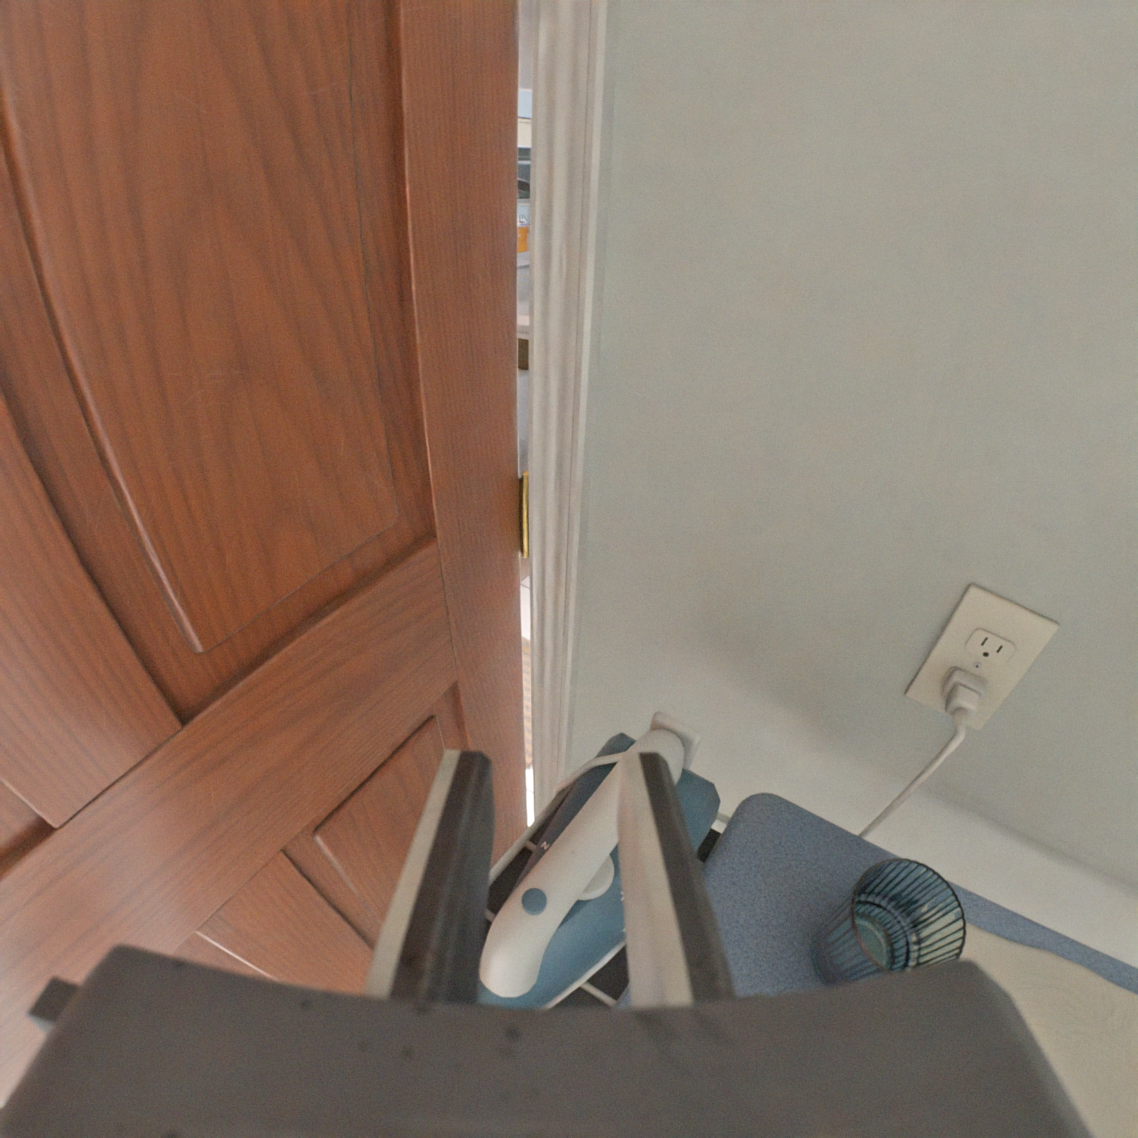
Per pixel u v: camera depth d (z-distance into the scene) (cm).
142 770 27.2
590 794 39.1
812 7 20.7
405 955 5.7
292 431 29.9
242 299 24.0
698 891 6.8
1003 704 34.3
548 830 38.8
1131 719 28.0
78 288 17.1
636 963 7.5
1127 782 29.6
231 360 24.9
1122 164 16.4
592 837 30.1
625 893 9.3
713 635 49.0
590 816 31.1
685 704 56.0
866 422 32.0
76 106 13.6
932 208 23.4
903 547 34.4
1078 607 28.0
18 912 20.9
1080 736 31.1
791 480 37.3
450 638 52.6
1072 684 30.2
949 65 18.8
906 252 25.5
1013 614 30.8
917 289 26.2
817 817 42.9
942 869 45.0
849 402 32.1
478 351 40.7
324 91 21.9
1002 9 15.8
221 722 31.8
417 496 42.8
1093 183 17.7
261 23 17.5
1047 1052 25.0
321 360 29.7
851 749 45.5
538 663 66.0
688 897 6.7
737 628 46.9
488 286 38.6
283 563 32.8
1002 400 26.1
